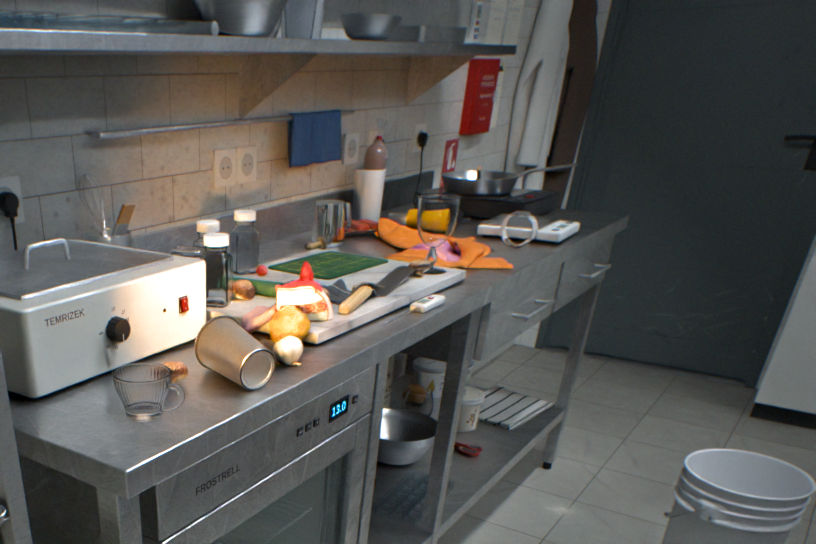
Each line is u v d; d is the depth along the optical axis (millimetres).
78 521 1146
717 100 3229
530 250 1945
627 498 2663
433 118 2619
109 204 1634
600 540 2430
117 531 981
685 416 3274
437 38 2048
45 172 1484
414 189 2630
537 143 3111
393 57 2301
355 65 2163
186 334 1290
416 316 1444
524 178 3240
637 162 3496
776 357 3074
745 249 3381
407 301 1495
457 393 1789
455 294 1580
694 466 2159
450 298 1553
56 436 990
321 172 2207
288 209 2100
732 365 3600
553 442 2796
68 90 1463
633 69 3364
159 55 1606
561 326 4009
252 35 1542
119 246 1377
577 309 3922
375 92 2288
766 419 3228
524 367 3833
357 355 1263
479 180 2316
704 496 2005
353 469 1453
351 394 1342
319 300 1314
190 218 1844
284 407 1136
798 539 2420
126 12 1507
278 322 1254
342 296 1475
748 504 1933
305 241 2087
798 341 3007
